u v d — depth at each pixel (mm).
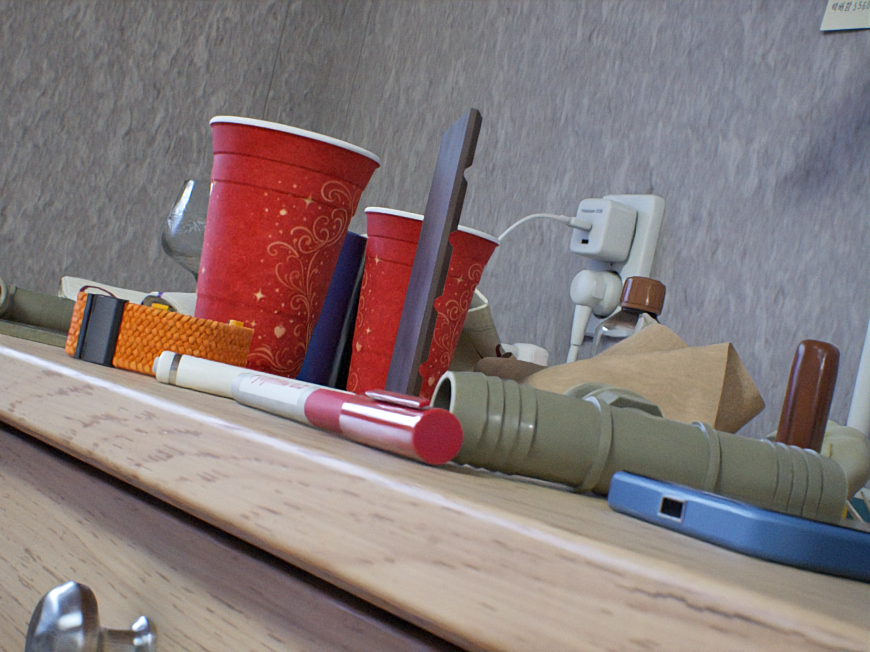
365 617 354
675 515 297
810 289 1092
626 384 601
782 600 196
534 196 1418
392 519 276
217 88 1784
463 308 888
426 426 332
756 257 1146
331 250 705
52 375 460
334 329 904
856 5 1109
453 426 335
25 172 1685
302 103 1837
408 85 1674
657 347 646
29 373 480
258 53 1805
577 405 367
